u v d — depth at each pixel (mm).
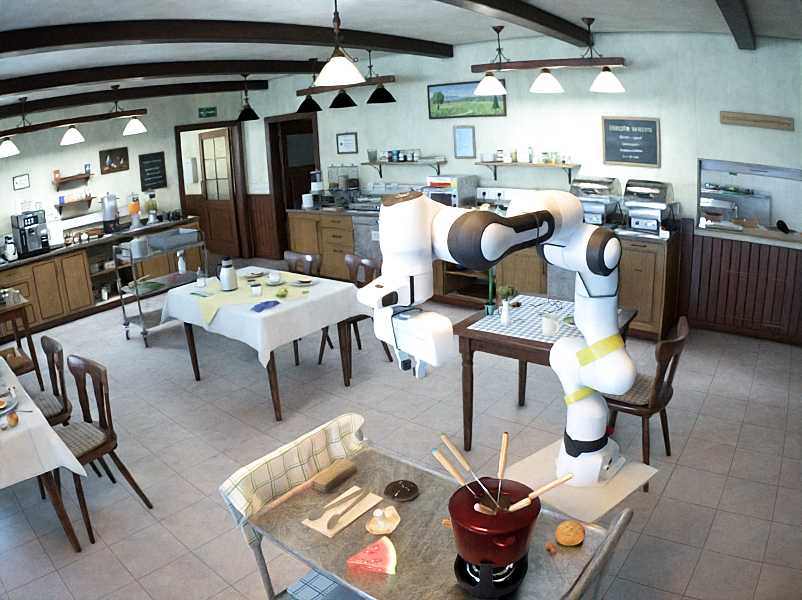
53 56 3296
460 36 5001
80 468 2066
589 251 1143
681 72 4108
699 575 1869
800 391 3193
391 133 6395
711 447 2794
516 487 1051
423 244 934
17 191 5584
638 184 4316
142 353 4860
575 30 4217
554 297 3306
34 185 5761
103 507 2591
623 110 4589
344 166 6748
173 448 3240
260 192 8263
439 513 1319
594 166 4940
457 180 5437
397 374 4209
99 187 6510
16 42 2361
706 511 2268
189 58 4786
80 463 2246
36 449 1962
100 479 2854
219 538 2420
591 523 1195
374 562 1129
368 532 1262
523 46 5038
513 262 5097
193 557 2270
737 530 2072
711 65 3898
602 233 1138
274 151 7922
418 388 3957
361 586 1080
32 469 1941
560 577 1048
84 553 2199
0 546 2113
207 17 3301
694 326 4631
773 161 3769
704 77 3979
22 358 4188
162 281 5279
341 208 6461
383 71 6222
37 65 3415
